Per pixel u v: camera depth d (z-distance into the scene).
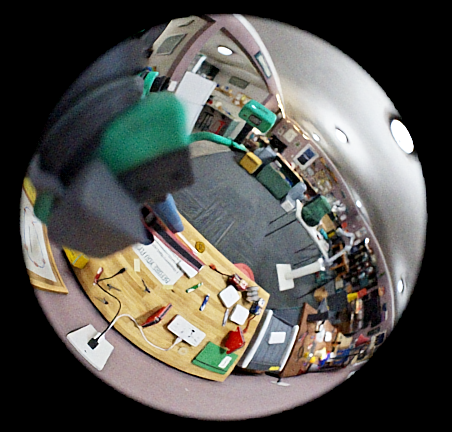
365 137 0.659
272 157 2.975
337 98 0.578
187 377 0.135
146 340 0.180
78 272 0.161
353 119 0.640
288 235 2.590
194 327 0.264
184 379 0.117
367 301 1.352
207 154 2.580
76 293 0.111
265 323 0.428
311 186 4.933
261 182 3.219
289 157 5.298
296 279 1.965
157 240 0.374
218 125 3.172
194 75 0.692
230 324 0.333
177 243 0.101
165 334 0.223
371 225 2.579
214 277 0.411
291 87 1.313
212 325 0.306
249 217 2.138
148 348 0.166
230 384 0.156
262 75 1.134
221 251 1.491
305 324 0.609
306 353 0.418
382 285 1.097
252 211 2.284
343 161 2.458
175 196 1.553
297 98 1.641
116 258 0.268
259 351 0.344
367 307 1.195
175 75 0.560
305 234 3.243
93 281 0.186
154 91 0.134
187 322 0.264
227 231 1.711
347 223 4.747
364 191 2.020
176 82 0.648
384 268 1.366
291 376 0.264
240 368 0.346
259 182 3.202
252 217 2.185
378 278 1.379
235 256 1.558
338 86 0.353
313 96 1.050
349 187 3.769
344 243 4.131
